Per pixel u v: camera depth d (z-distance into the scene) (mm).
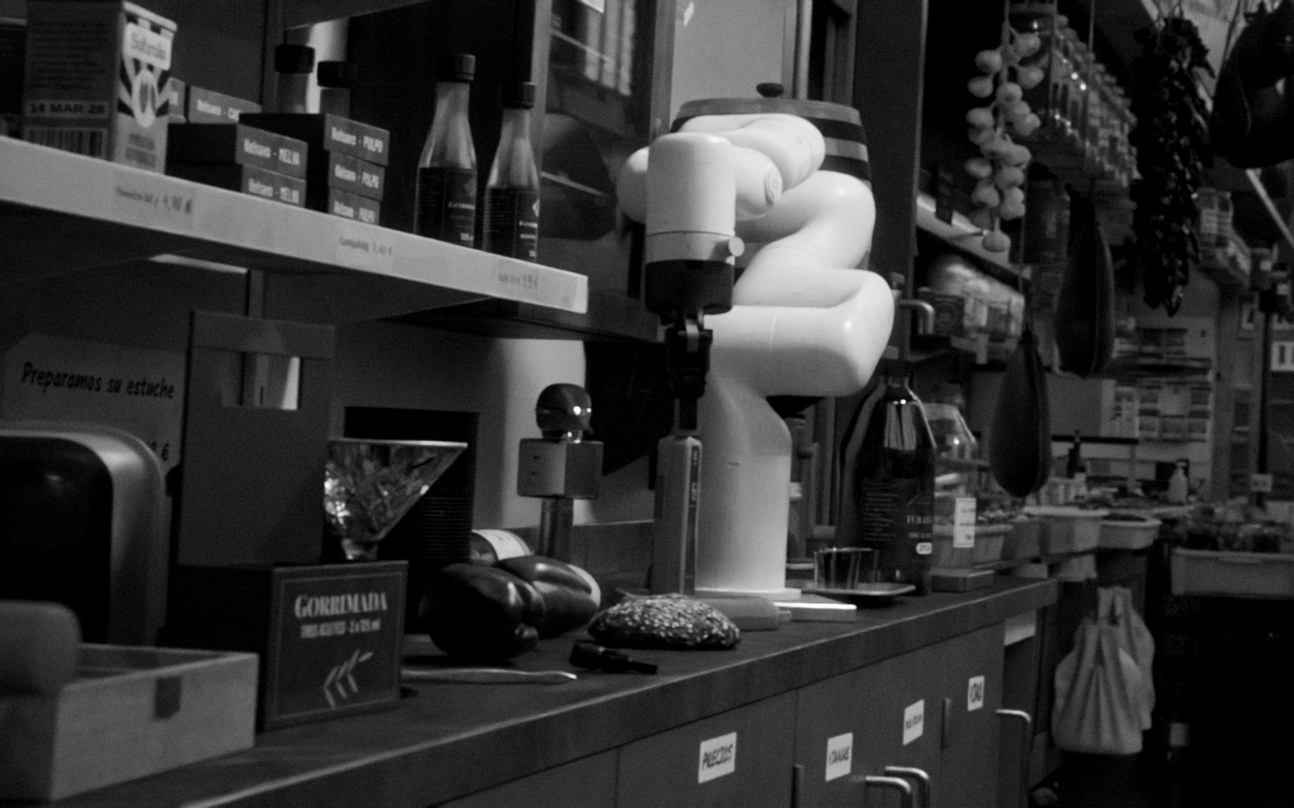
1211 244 9398
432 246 2016
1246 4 8822
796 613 2516
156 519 1563
